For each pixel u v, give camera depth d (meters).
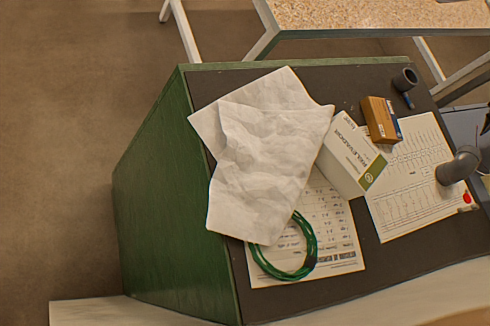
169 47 1.730
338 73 0.622
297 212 0.480
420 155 0.530
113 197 1.339
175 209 0.671
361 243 0.464
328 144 0.496
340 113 0.524
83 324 0.633
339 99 0.593
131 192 1.020
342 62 0.648
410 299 0.325
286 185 0.479
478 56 1.722
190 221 0.598
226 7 1.869
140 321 0.606
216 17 1.831
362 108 0.580
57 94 1.600
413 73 0.581
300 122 0.524
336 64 0.638
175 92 0.656
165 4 1.698
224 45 1.737
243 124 0.555
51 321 0.700
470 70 1.225
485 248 0.436
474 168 0.449
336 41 1.758
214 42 1.747
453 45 1.764
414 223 0.469
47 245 1.279
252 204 0.488
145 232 0.882
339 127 0.510
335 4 0.911
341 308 0.397
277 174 0.500
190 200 0.598
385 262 0.445
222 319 0.470
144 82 1.629
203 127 0.567
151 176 0.823
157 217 0.783
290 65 0.643
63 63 1.684
